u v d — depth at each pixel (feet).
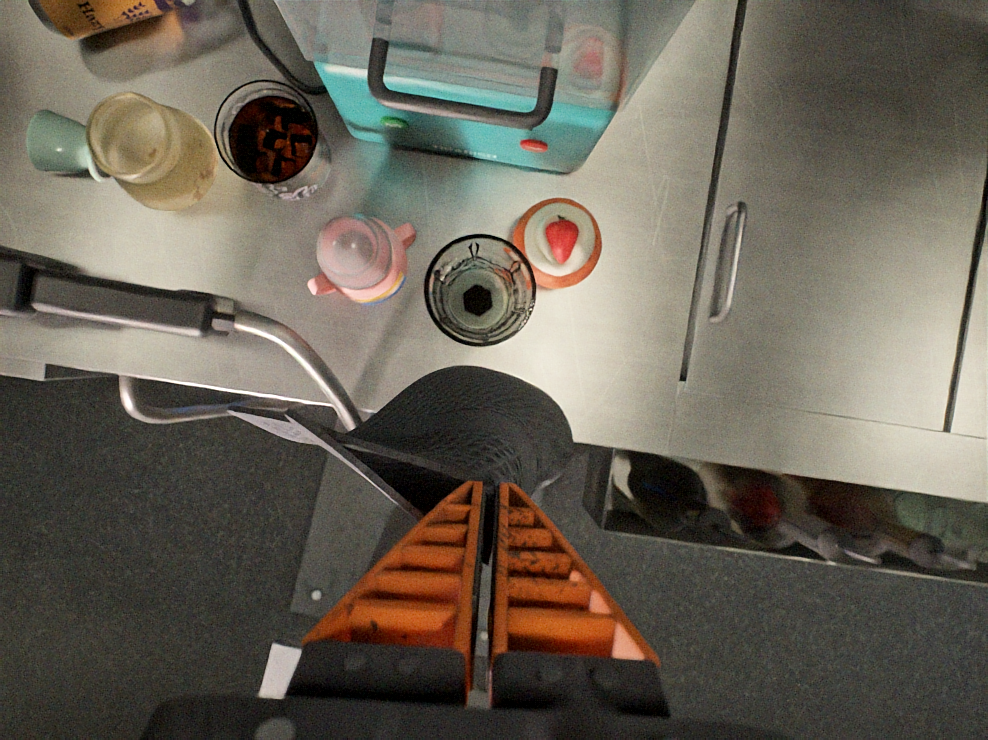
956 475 2.134
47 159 1.879
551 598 0.508
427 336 2.064
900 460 2.127
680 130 2.068
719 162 2.081
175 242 2.029
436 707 0.361
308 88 2.004
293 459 5.004
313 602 5.004
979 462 2.135
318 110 2.029
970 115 2.079
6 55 1.993
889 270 2.088
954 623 5.217
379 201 2.045
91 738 5.025
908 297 2.093
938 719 5.240
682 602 5.139
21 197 2.009
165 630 5.016
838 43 2.058
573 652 0.476
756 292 2.076
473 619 0.502
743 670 5.174
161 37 2.007
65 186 2.012
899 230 2.084
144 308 1.754
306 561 4.991
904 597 5.196
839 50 2.059
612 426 2.092
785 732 5.202
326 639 0.447
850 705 5.212
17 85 1.997
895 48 2.064
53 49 1.997
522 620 0.469
